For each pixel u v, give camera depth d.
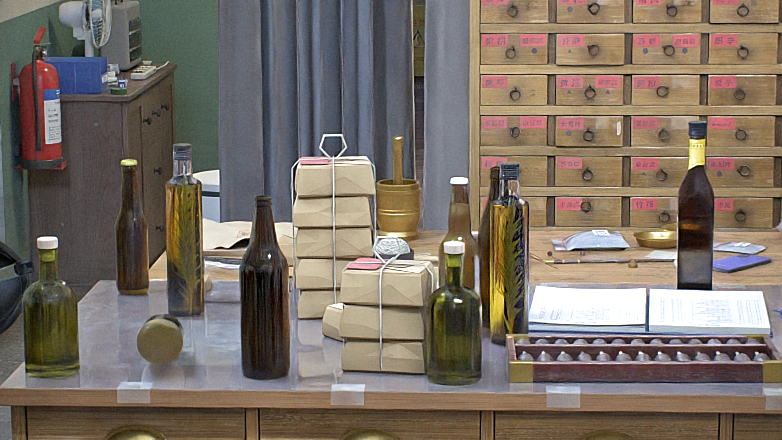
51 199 7.714
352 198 3.312
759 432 2.923
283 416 2.961
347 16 6.011
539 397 2.903
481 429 2.947
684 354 3.002
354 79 6.115
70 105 7.642
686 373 2.943
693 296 3.431
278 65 6.030
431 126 5.811
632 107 5.305
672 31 5.262
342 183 3.303
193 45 8.974
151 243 8.166
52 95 7.431
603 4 5.256
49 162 7.459
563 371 2.946
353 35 6.085
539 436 2.944
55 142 7.468
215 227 4.436
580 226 5.372
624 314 3.311
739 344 3.055
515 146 5.343
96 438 2.984
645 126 5.312
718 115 5.311
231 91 6.096
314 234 3.321
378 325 2.992
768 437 2.924
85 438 2.985
